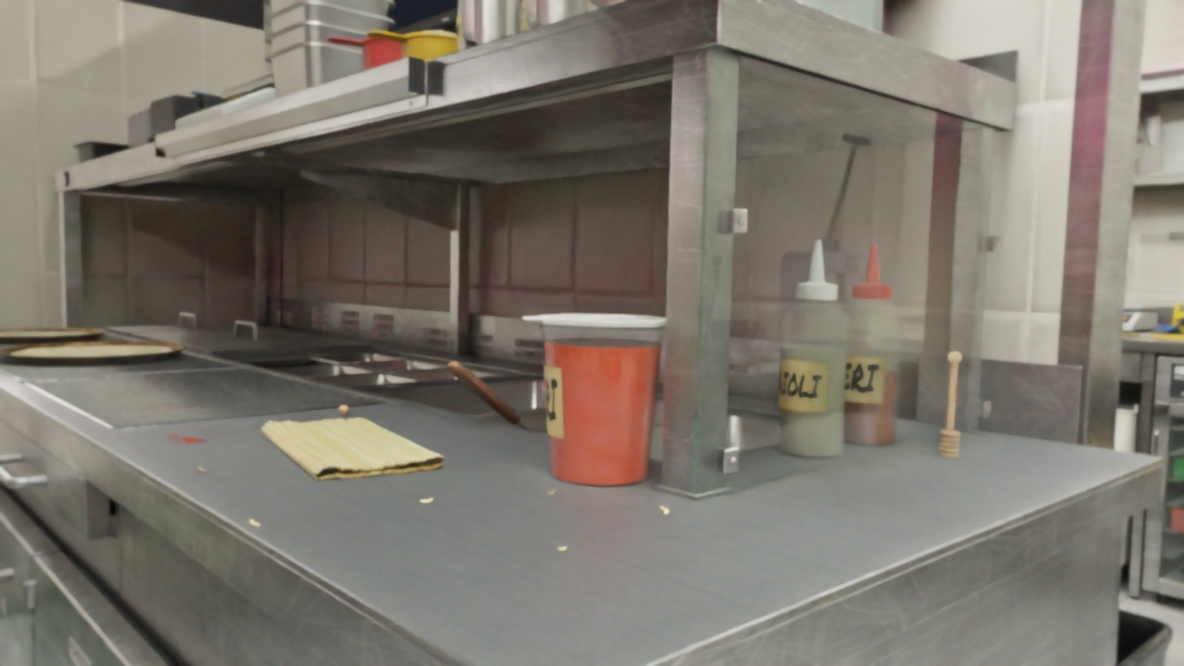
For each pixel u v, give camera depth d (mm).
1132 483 888
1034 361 1062
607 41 775
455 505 691
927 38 1146
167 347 1819
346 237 2353
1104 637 954
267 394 1270
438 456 815
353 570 539
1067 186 1028
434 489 740
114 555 989
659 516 672
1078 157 1017
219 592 748
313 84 1340
